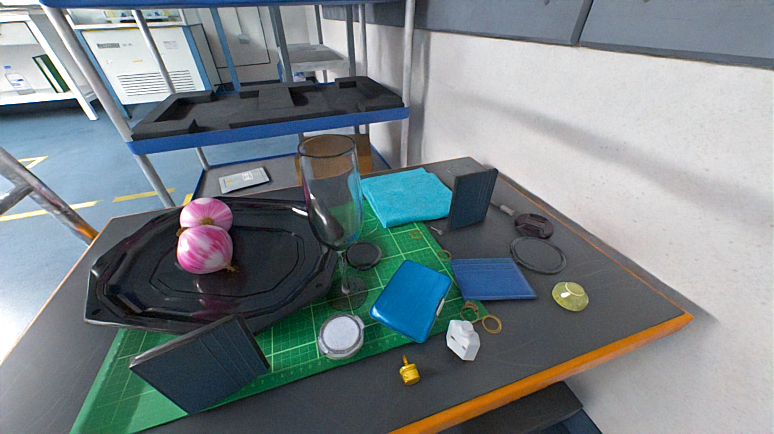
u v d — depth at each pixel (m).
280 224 0.488
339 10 1.728
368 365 0.299
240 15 3.113
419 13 0.849
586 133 0.467
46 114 2.901
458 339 0.272
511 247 0.430
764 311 0.318
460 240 0.454
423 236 0.460
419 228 0.477
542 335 0.321
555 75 0.498
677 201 0.372
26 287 1.032
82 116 2.809
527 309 0.349
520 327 0.329
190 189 1.581
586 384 0.575
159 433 0.255
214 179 1.275
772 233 0.301
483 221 0.493
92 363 0.308
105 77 2.454
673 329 0.336
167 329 0.305
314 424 0.257
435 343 0.316
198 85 2.710
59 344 0.327
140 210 1.423
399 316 0.318
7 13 2.580
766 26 0.265
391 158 1.445
